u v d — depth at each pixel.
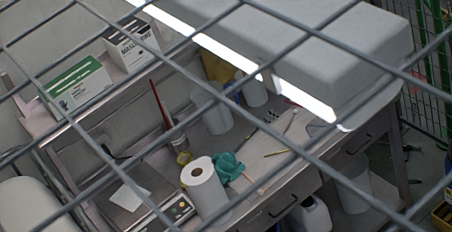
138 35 2.402
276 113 2.851
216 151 2.784
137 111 2.800
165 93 2.847
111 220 2.546
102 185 0.510
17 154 0.570
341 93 0.607
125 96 2.737
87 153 2.735
